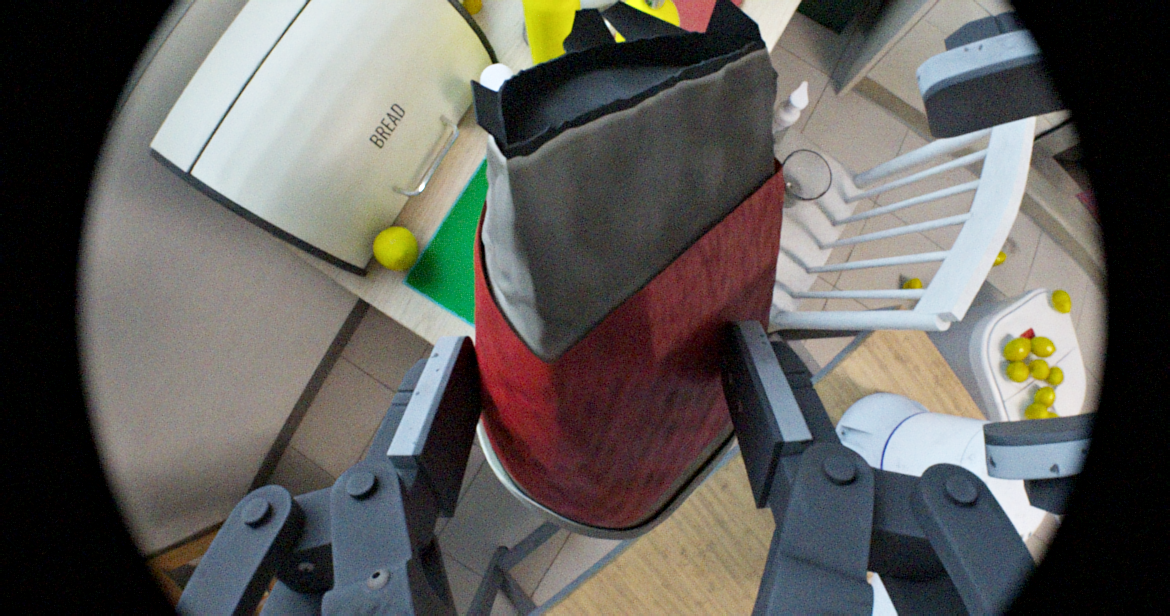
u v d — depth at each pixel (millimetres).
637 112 66
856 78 1348
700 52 88
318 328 1187
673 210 80
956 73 66
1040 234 1436
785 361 97
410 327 631
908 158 799
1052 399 1008
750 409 91
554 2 472
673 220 80
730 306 105
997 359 1085
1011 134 563
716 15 81
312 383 1280
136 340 649
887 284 1403
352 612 52
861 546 58
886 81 1287
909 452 572
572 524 124
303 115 494
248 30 481
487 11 683
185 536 1018
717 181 87
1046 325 1097
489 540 1307
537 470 103
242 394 1010
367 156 549
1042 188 1223
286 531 69
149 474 802
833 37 1492
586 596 703
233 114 474
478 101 58
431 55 558
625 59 89
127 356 641
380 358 1357
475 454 1332
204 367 844
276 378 1115
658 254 83
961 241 580
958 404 742
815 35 1491
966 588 53
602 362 80
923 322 551
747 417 93
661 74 86
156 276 637
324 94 500
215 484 1065
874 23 1467
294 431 1319
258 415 1117
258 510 69
